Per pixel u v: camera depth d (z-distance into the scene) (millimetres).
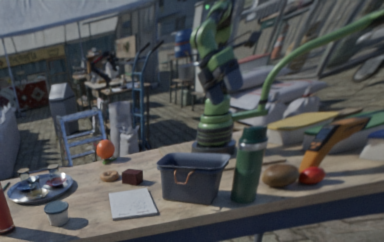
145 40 8681
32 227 1080
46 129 6391
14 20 7997
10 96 9115
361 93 3972
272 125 1316
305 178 960
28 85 8995
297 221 1024
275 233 2000
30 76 11391
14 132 5144
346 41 5035
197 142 1319
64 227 1036
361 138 1099
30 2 8576
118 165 1465
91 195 1224
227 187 1060
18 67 11956
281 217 1011
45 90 9085
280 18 5643
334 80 4781
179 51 5589
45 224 1081
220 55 826
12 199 1288
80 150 4564
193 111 5250
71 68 12098
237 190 938
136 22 9167
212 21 843
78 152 4493
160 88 8059
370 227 1906
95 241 962
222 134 1225
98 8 7630
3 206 1015
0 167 3884
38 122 7279
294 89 3285
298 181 1003
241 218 1001
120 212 1027
